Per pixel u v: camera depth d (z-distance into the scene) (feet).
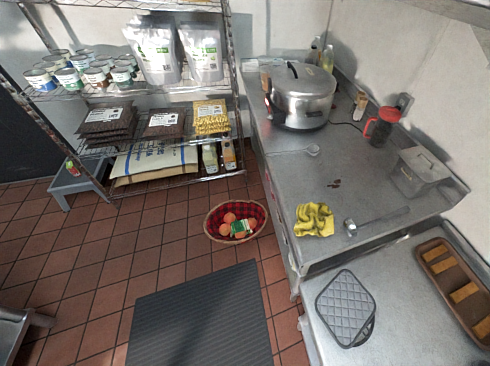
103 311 3.796
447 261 2.735
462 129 2.773
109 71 3.654
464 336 2.221
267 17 4.914
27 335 3.469
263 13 4.830
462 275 2.669
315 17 5.306
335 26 5.260
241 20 4.764
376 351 2.049
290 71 3.438
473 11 1.643
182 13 4.302
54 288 3.944
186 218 5.225
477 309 2.411
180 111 5.016
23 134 4.723
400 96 3.511
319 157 3.292
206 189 5.898
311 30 5.488
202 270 4.453
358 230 2.474
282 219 3.615
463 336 2.220
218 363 3.493
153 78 3.695
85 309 3.786
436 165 2.749
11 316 2.973
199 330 3.760
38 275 4.056
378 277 2.539
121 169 4.793
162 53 3.514
